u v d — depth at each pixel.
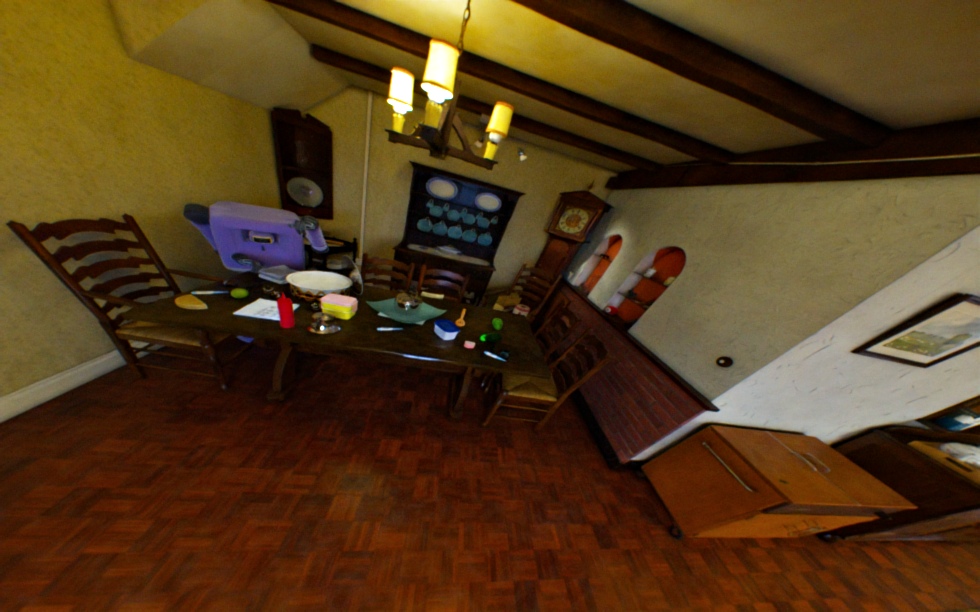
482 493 1.375
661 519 1.487
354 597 0.934
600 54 0.949
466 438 1.662
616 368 1.919
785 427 1.500
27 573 0.814
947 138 0.819
